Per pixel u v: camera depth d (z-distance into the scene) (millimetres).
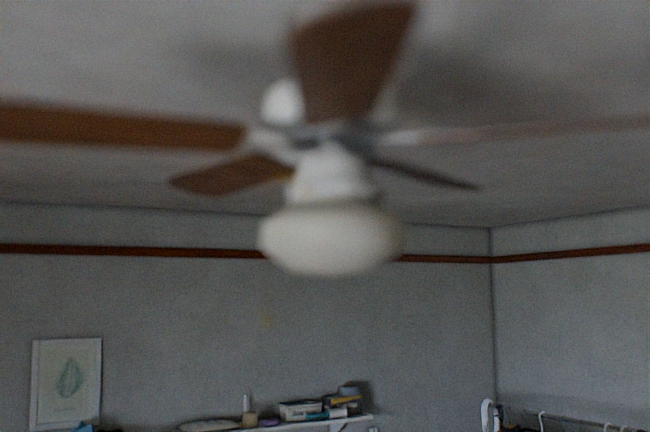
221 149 1064
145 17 1108
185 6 1068
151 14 1096
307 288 3748
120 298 3235
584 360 3772
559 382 3916
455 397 4181
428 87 1494
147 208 3349
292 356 3655
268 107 1051
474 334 4314
